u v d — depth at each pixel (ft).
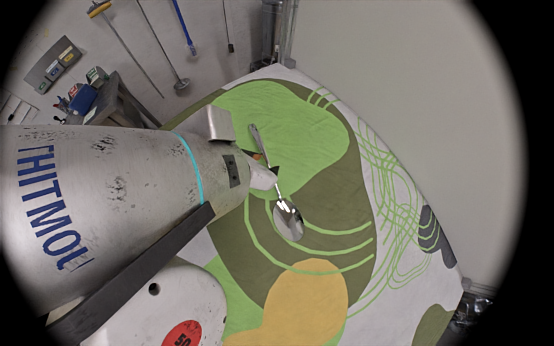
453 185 0.622
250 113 1.340
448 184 0.671
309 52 1.284
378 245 0.877
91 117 1.112
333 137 1.240
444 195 0.736
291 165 1.149
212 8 1.834
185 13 1.648
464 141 0.439
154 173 0.184
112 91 1.281
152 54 1.949
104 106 1.153
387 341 0.475
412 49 0.481
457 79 0.323
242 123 1.299
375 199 1.022
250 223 0.999
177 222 0.217
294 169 1.137
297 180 1.105
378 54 0.727
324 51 1.130
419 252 0.787
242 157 0.456
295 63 1.563
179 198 0.220
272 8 1.765
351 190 1.062
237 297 0.791
